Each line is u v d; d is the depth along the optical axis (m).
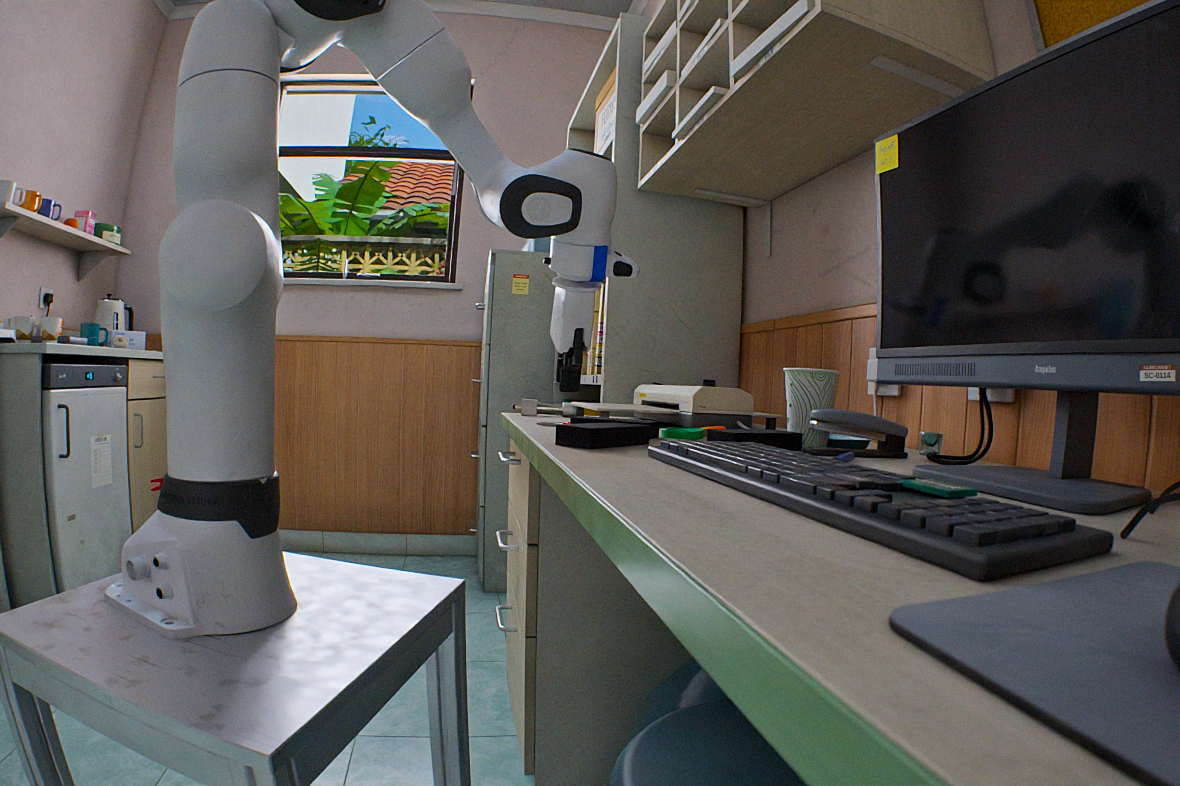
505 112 2.576
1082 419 0.459
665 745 0.530
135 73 1.970
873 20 0.594
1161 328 0.327
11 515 1.192
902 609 0.175
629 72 1.375
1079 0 0.471
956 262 0.559
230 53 0.418
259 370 0.476
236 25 0.418
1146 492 0.378
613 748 1.030
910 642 0.156
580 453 0.621
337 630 0.501
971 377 0.545
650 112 1.230
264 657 0.425
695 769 0.487
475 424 2.655
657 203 1.419
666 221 1.428
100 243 1.777
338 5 0.461
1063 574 0.212
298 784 0.325
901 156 0.634
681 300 1.452
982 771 0.090
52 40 1.315
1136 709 0.093
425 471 2.617
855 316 1.027
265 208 0.512
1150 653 0.119
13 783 0.656
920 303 0.620
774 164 1.110
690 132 1.009
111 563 1.563
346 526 2.549
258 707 0.350
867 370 0.945
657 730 0.559
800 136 0.959
